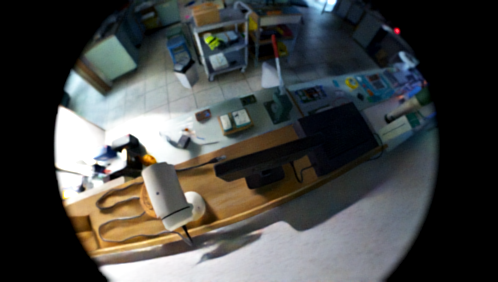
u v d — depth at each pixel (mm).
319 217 208
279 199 298
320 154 308
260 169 252
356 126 334
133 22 1974
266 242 197
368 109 446
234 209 312
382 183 198
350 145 316
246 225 355
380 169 282
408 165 193
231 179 265
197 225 298
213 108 845
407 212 92
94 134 1433
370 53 2245
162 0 2000
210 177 336
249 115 808
